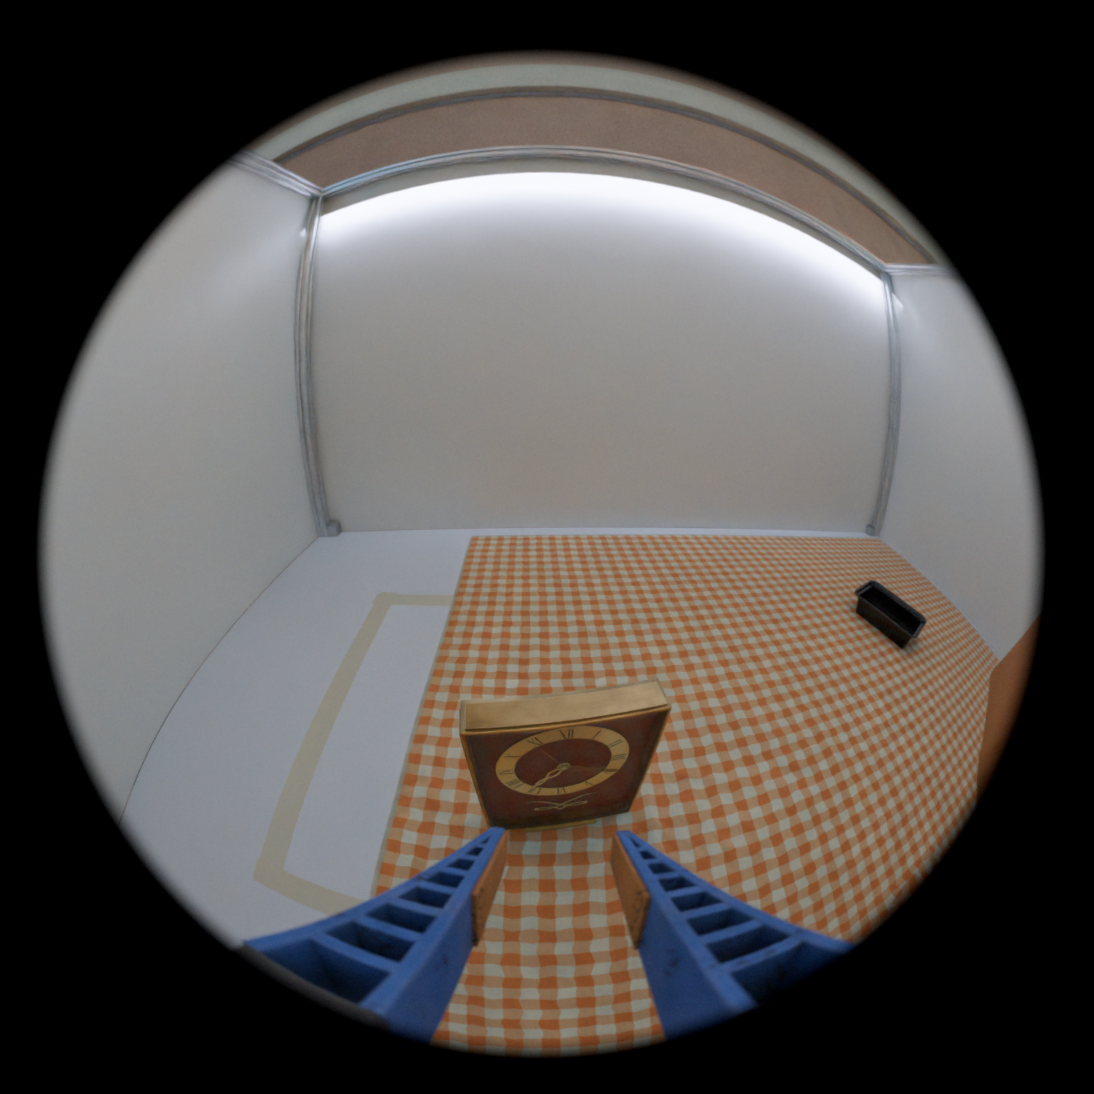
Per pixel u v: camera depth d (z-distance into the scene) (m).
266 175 0.206
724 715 0.366
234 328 0.393
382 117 0.377
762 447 0.756
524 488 0.804
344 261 0.548
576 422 0.742
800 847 0.193
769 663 0.432
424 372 0.687
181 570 0.363
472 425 0.741
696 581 0.630
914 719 0.266
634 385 0.706
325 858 0.202
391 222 0.515
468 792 0.296
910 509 0.668
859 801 0.208
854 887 0.113
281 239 0.403
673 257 0.569
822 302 0.567
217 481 0.446
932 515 0.570
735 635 0.493
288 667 0.423
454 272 0.590
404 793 0.287
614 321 0.645
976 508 0.375
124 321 0.117
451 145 0.521
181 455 0.346
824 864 0.161
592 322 0.647
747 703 0.377
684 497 0.814
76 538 0.128
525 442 0.760
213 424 0.412
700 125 0.406
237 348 0.422
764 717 0.353
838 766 0.260
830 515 0.829
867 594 0.518
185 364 0.300
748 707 0.371
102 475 0.173
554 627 0.527
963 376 0.307
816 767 0.272
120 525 0.223
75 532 0.125
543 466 0.783
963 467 0.409
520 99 0.399
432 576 0.653
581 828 0.262
